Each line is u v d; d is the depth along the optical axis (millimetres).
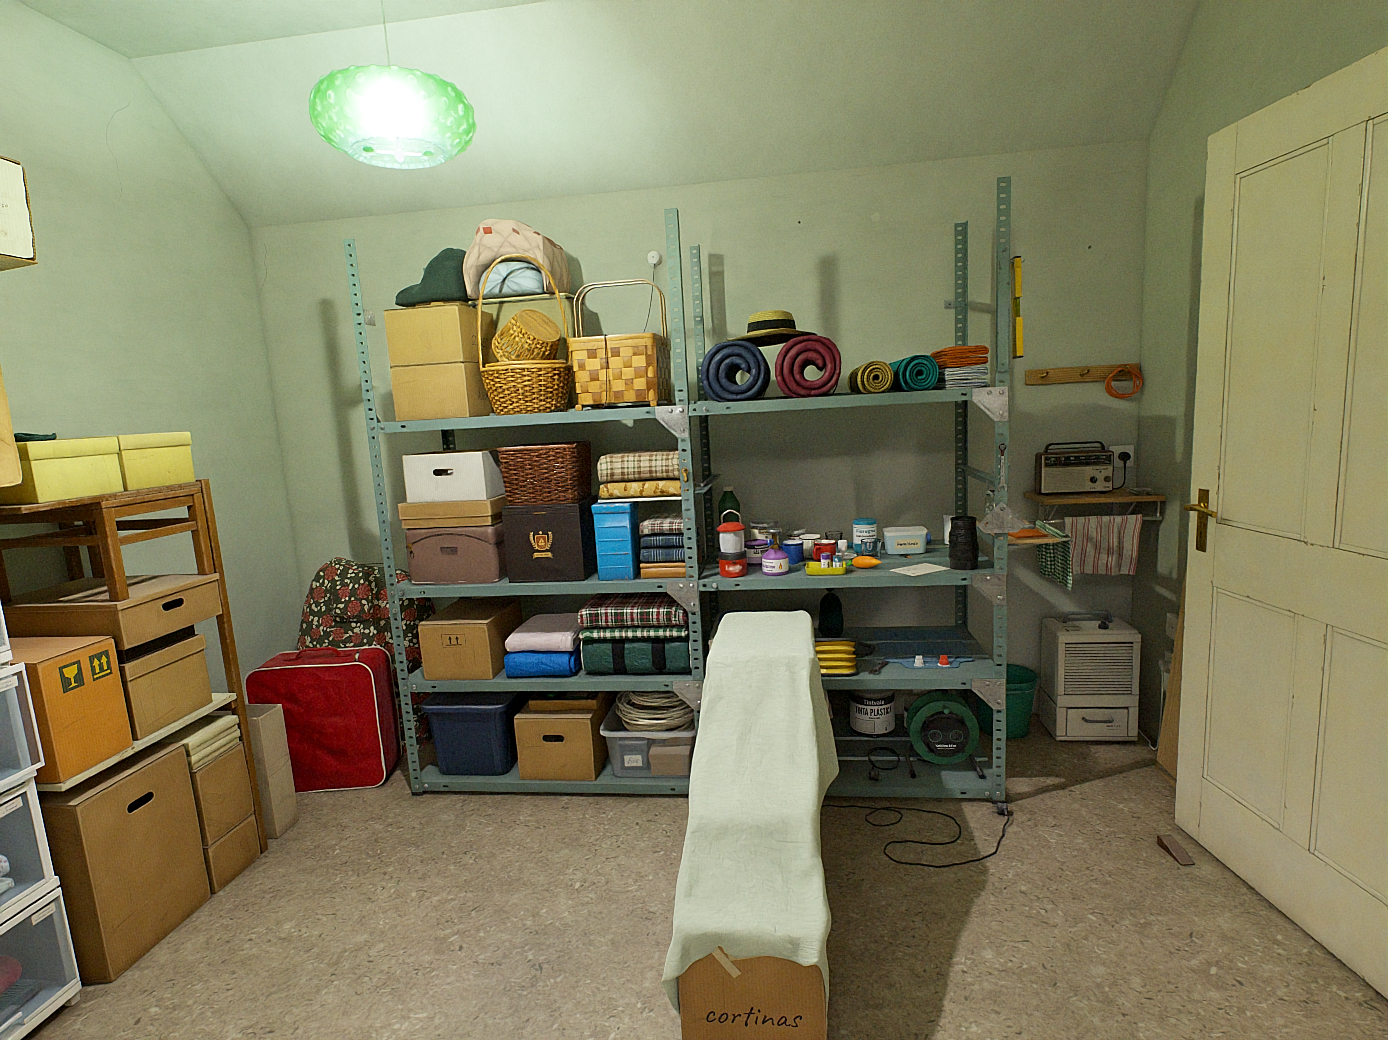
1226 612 2098
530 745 2772
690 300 3143
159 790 2116
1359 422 1656
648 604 2687
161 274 2863
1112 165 2857
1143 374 2935
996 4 2482
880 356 3081
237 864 2391
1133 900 2043
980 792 2559
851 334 3082
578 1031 1718
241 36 2645
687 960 1528
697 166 3002
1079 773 2724
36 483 1811
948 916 2023
